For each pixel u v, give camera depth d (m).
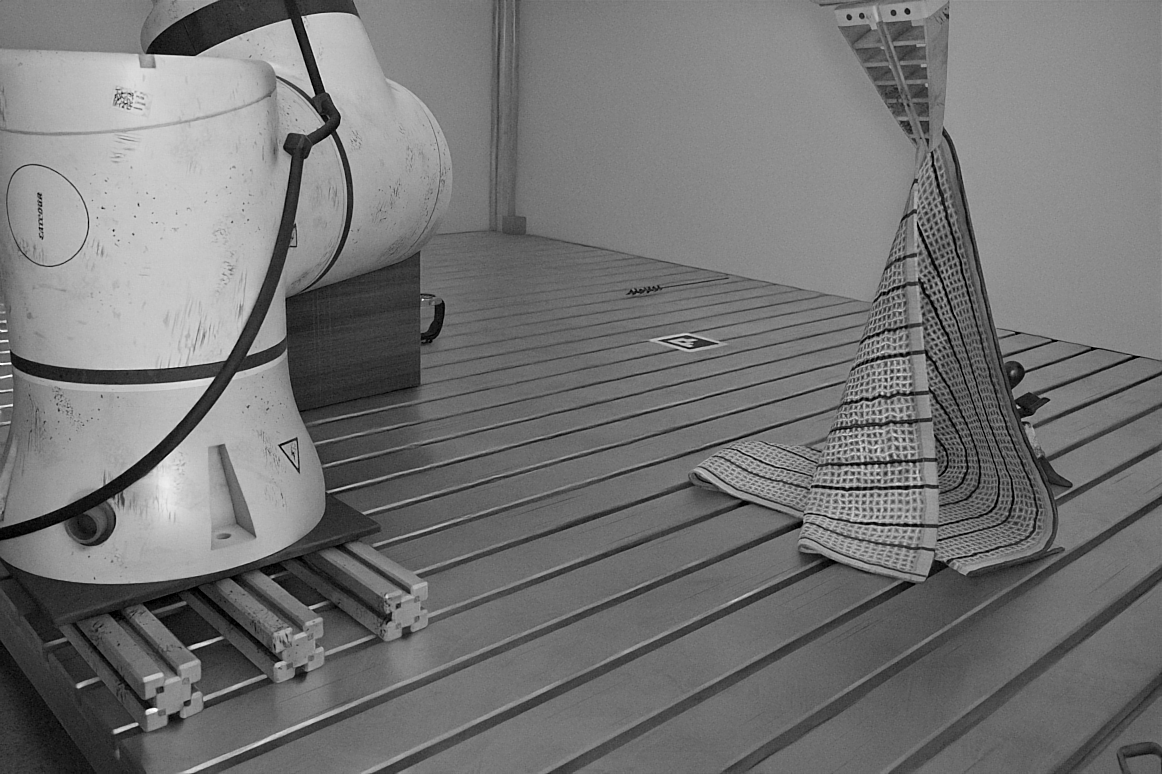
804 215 1.710
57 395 0.579
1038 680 0.591
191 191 0.562
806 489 0.832
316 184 0.658
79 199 0.545
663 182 1.925
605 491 0.840
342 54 0.741
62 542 0.579
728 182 1.814
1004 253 1.474
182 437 0.520
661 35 1.872
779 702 0.560
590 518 0.796
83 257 0.553
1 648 1.669
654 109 1.913
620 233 2.028
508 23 2.126
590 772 0.497
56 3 1.598
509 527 0.765
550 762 0.503
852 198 1.639
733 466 0.869
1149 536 0.795
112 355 0.569
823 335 1.410
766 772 0.502
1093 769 0.514
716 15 1.776
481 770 0.495
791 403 1.097
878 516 0.764
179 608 0.638
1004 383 0.755
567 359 1.236
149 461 0.520
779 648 0.618
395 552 0.718
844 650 0.615
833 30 1.617
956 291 0.786
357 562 0.645
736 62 1.761
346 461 0.887
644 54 1.909
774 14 1.691
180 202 0.560
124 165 0.543
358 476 0.851
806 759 0.513
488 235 2.204
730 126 1.792
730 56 1.768
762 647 0.615
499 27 2.143
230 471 0.612
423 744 0.513
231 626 0.591
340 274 0.753
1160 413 1.114
